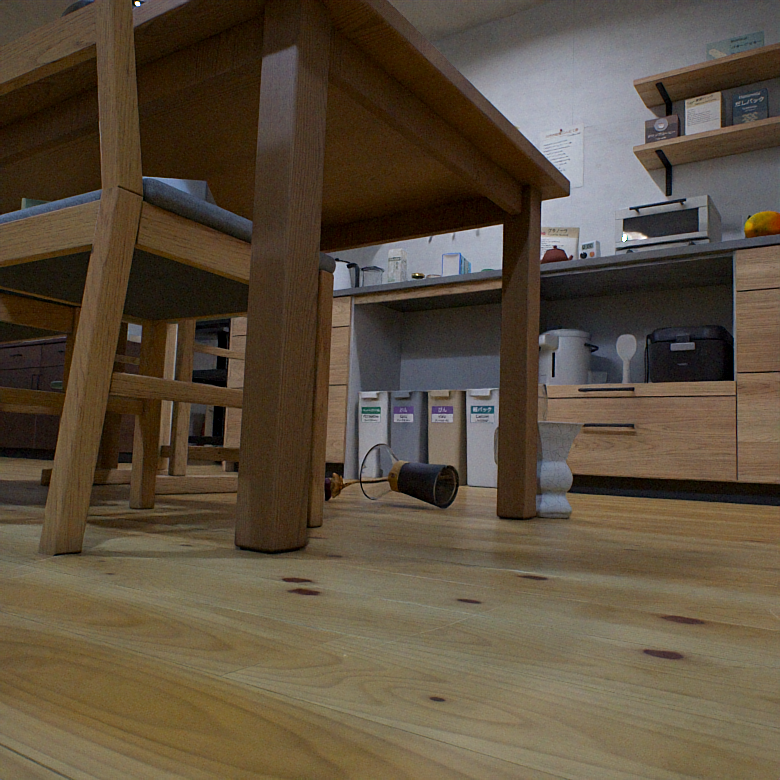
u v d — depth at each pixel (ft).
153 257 2.866
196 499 5.169
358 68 3.161
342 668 1.232
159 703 1.030
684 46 9.798
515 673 1.241
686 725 1.023
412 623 1.585
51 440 15.115
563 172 10.609
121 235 2.585
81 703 1.018
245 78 3.465
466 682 1.181
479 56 11.647
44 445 15.245
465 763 0.867
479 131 3.930
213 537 2.991
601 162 10.301
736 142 8.940
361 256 12.615
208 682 1.131
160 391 2.755
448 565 2.465
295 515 2.657
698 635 1.574
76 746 0.873
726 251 7.906
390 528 3.638
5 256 3.005
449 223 5.034
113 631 1.419
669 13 9.961
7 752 0.849
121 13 2.601
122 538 2.843
